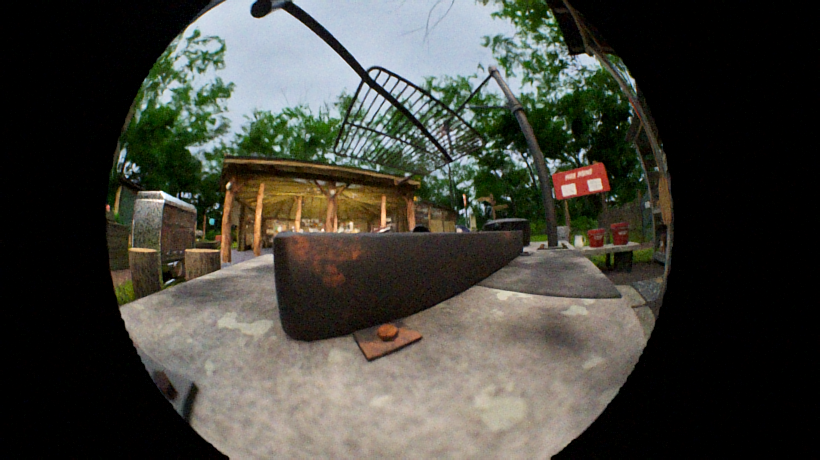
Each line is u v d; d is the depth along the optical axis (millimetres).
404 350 69
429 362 57
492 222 595
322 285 79
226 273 168
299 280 73
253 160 2247
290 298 69
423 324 97
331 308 80
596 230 682
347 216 10121
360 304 90
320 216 9356
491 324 80
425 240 126
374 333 83
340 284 85
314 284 77
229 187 2080
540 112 6590
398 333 82
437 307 124
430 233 133
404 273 111
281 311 69
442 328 88
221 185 2800
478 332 75
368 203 8175
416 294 115
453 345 68
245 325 66
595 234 693
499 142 9598
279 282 70
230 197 2150
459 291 148
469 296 138
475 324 85
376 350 65
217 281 124
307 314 71
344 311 83
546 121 7759
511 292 124
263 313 90
